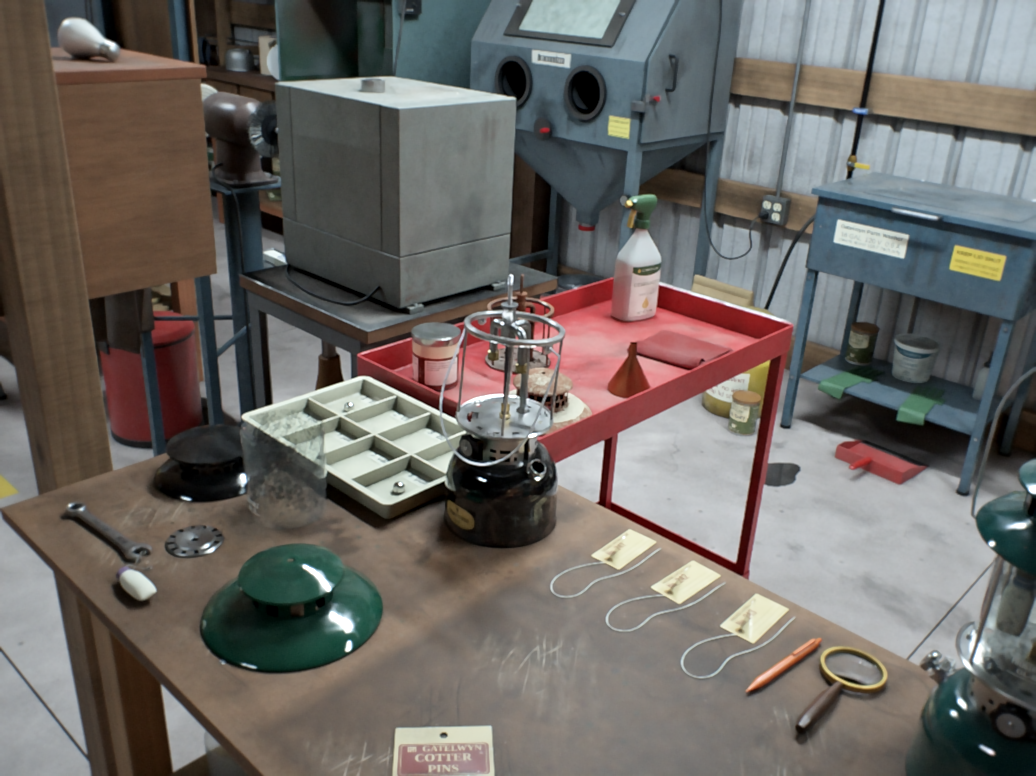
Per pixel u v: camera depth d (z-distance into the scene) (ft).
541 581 3.884
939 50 10.778
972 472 9.969
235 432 4.548
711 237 13.539
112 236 4.782
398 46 8.437
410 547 4.066
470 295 7.211
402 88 7.063
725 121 12.614
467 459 4.047
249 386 9.385
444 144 6.520
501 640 3.531
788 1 11.838
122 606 3.606
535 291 7.599
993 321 11.165
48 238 4.272
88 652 5.107
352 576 3.762
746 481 10.138
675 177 13.540
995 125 10.471
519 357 3.920
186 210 5.032
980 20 10.425
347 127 6.556
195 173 5.003
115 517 4.166
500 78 12.656
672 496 9.768
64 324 4.449
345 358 12.710
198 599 3.668
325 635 3.425
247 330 8.748
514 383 5.266
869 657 3.514
